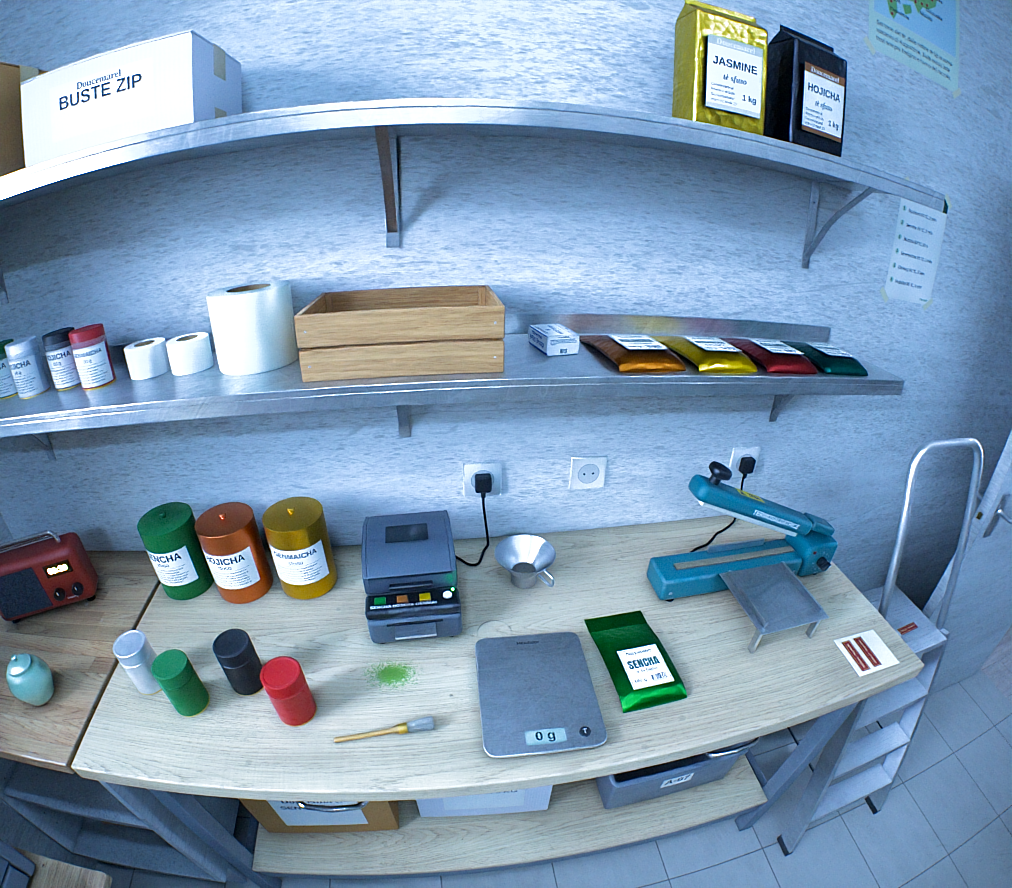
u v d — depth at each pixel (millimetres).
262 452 980
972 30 654
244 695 730
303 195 762
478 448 1048
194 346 731
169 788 574
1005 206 902
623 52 706
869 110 775
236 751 636
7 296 711
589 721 702
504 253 865
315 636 867
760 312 984
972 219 916
